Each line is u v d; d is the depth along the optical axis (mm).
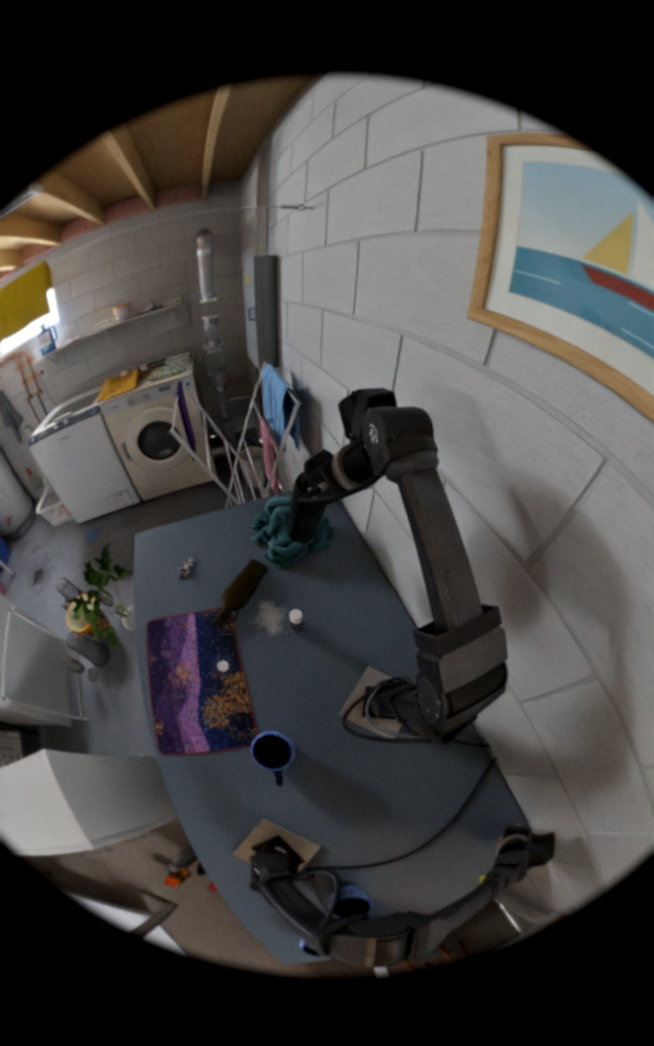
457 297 291
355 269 461
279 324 1088
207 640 648
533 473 299
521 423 292
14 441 1505
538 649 337
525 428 289
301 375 1017
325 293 621
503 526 373
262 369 1198
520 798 350
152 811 541
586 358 168
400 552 701
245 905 167
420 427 257
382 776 451
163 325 1692
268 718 536
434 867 263
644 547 170
